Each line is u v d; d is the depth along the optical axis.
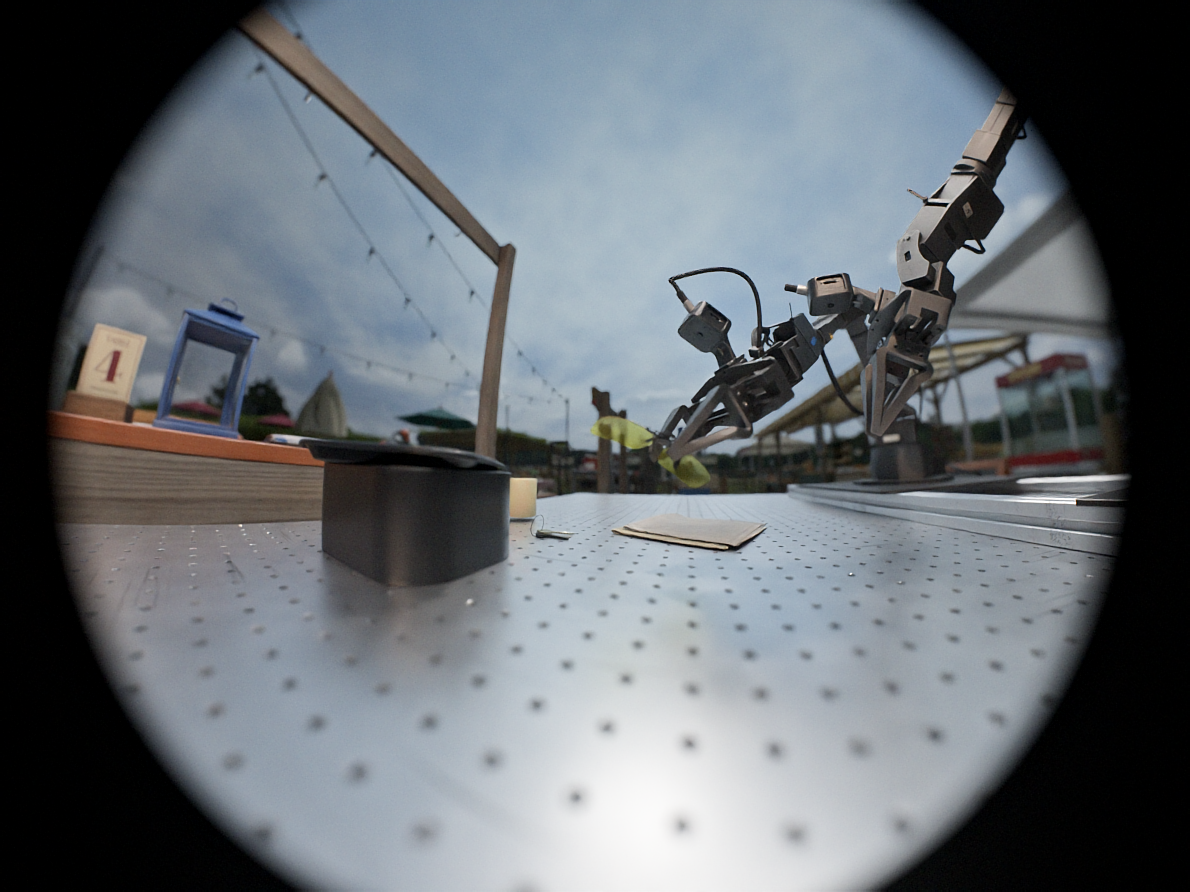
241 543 0.149
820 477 4.573
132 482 0.117
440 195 0.591
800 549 0.233
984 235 0.108
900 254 0.170
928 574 0.116
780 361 0.287
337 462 0.180
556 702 0.073
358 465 0.171
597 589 0.177
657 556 0.254
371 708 0.055
